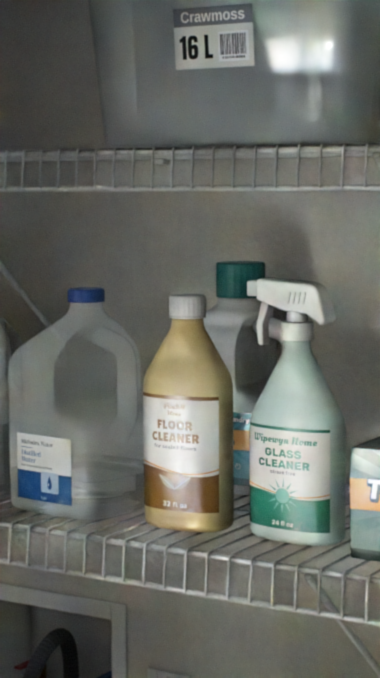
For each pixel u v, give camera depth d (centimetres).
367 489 145.2
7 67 207.3
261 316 154.7
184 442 156.9
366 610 140.7
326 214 183.4
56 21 202.1
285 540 152.9
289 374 151.7
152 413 158.7
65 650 215.0
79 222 203.3
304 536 151.6
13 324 211.0
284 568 146.0
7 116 208.1
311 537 151.3
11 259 210.1
